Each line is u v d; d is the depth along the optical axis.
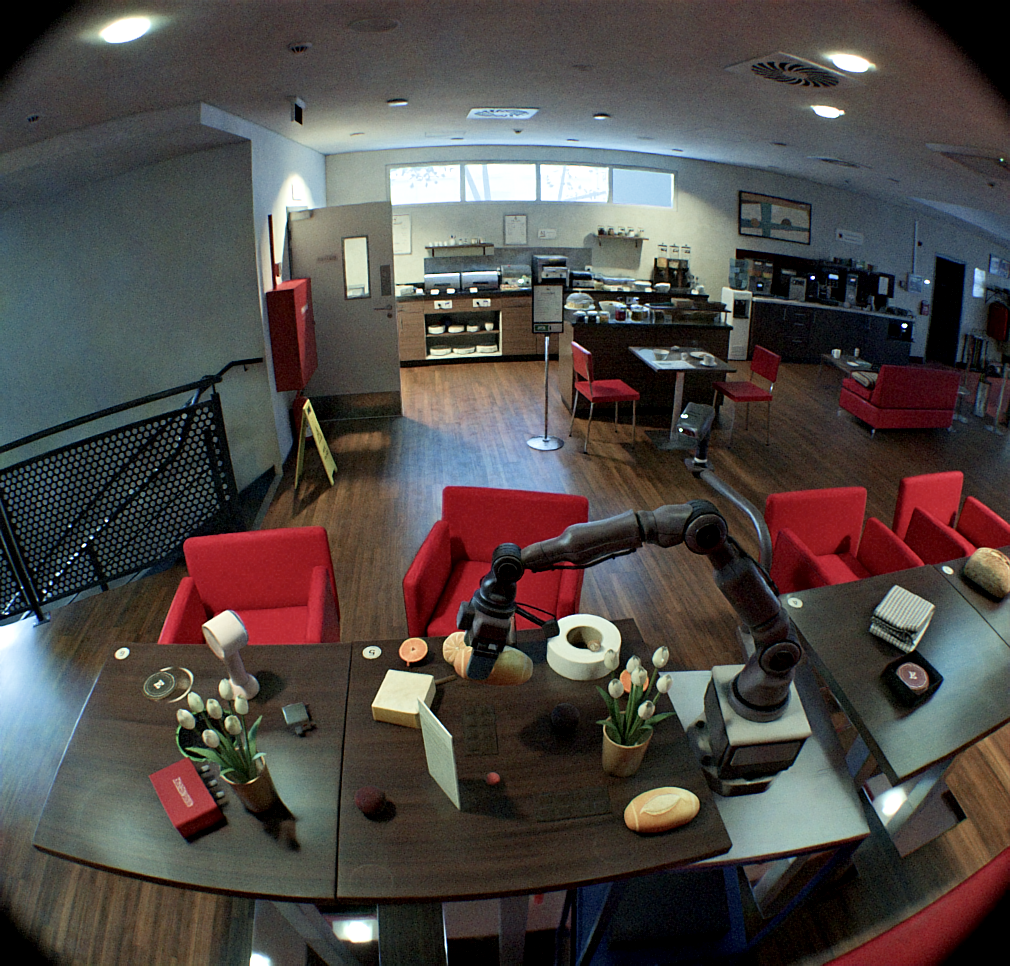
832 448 4.926
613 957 1.298
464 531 1.942
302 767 0.987
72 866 1.464
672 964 1.257
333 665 1.244
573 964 1.388
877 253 7.504
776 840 0.895
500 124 4.742
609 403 5.480
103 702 1.067
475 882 0.787
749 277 7.225
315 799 0.924
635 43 1.944
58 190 3.001
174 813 0.805
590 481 4.370
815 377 7.044
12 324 3.588
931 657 1.130
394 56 2.197
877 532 1.782
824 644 1.234
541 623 0.938
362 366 5.371
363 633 2.913
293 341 4.283
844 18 1.094
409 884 0.780
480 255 7.155
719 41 1.717
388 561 3.488
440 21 1.717
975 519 1.882
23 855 1.411
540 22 1.748
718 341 5.301
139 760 0.943
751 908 1.491
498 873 0.802
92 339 3.820
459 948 1.457
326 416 5.557
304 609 1.732
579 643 1.303
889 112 2.043
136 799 0.856
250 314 3.970
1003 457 4.834
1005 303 8.036
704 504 0.873
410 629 1.669
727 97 2.763
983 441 5.240
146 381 4.062
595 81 2.804
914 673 1.066
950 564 1.465
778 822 0.932
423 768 1.002
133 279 3.678
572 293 6.875
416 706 1.086
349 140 5.178
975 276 7.730
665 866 0.802
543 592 1.798
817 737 1.111
